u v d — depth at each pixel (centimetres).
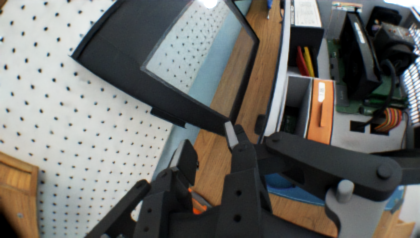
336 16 25.0
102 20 13.9
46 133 7.6
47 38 7.7
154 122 25.7
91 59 13.5
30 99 6.0
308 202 17.5
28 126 5.2
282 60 18.9
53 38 8.5
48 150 7.4
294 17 24.2
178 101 24.3
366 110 18.7
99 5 13.3
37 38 6.3
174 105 23.7
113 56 16.0
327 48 31.2
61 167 8.6
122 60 17.1
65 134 10.4
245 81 40.9
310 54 26.8
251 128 33.6
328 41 32.0
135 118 21.7
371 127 16.6
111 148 17.2
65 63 10.6
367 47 16.1
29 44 5.4
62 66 11.2
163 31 22.1
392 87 9.2
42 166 5.7
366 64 15.2
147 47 20.0
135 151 21.6
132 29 18.0
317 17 21.6
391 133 12.7
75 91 12.2
